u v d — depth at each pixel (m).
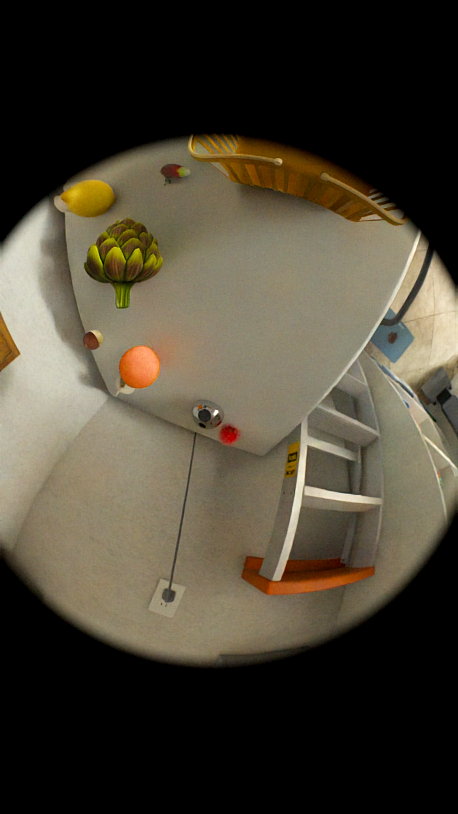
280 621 0.125
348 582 0.115
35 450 0.244
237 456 0.501
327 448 0.421
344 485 0.457
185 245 0.126
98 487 0.337
